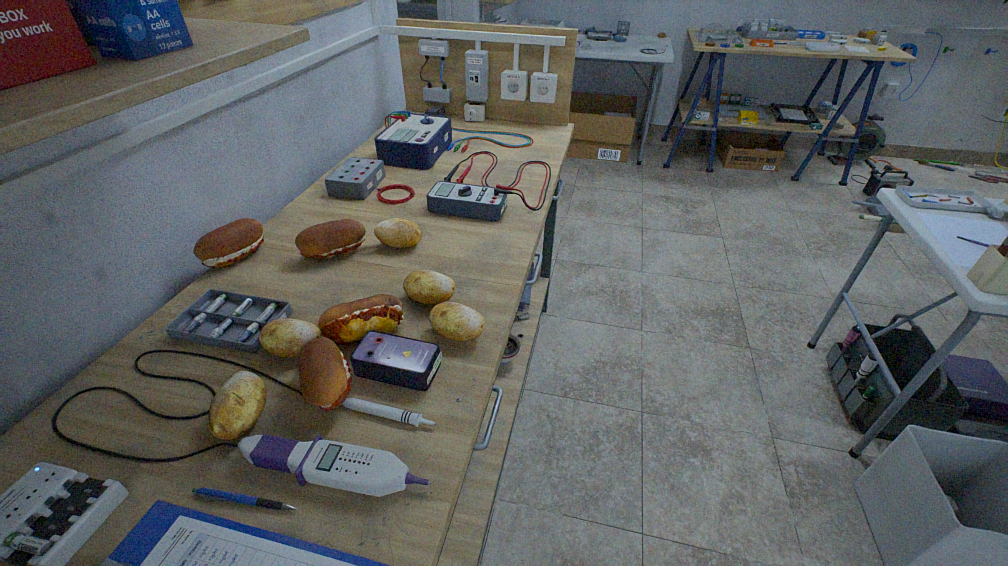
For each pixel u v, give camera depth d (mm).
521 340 1716
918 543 1243
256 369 769
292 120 1245
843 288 1830
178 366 773
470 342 823
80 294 794
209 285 937
